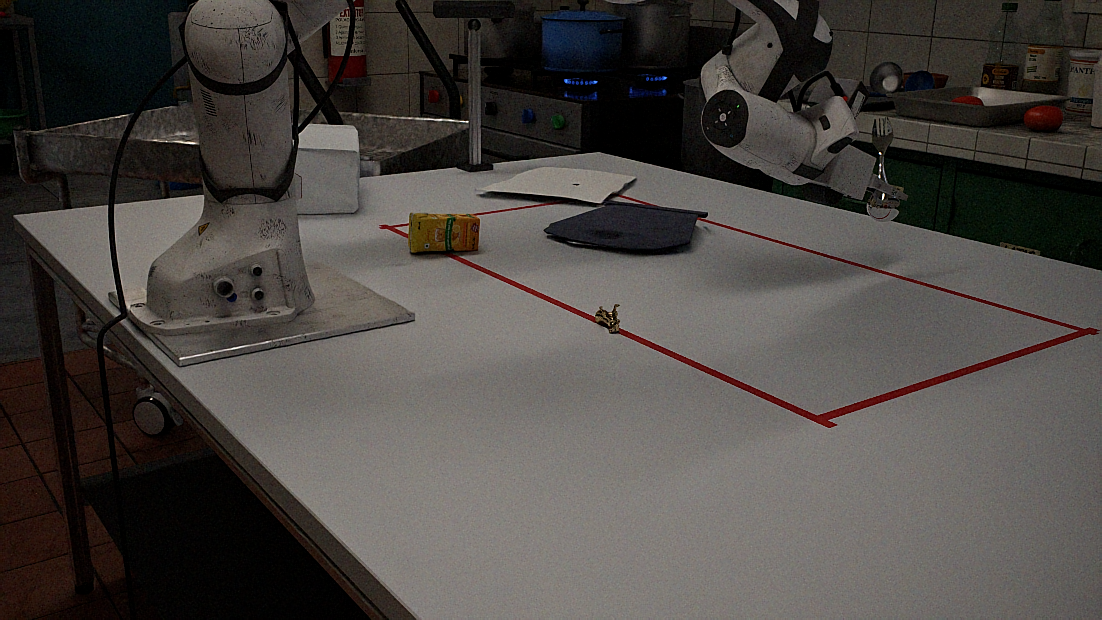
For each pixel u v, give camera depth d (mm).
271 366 1170
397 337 1268
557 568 788
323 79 3475
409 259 1602
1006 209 2087
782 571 790
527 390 1117
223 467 2067
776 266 1600
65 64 6289
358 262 1581
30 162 2493
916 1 2771
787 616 735
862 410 1081
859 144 2347
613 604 745
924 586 774
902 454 985
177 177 2384
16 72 6133
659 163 3134
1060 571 796
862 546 826
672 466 953
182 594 1651
